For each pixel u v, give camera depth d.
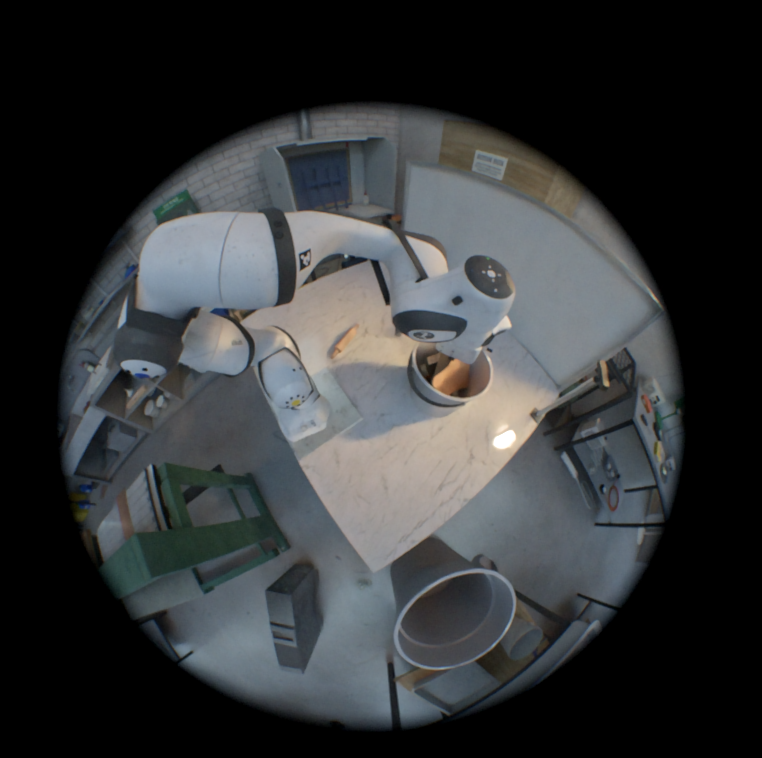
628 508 1.085
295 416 0.680
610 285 0.334
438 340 0.286
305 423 0.711
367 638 0.957
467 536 1.227
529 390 0.832
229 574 0.983
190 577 0.453
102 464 1.189
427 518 0.662
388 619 1.021
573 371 0.711
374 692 0.707
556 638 0.360
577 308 0.532
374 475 0.720
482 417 0.788
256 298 0.162
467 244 0.804
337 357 0.894
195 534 0.565
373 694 0.695
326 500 0.690
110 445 1.101
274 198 0.979
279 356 0.427
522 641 0.613
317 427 0.762
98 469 1.106
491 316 0.213
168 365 0.173
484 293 0.183
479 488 0.691
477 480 0.702
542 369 0.877
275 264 0.140
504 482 1.349
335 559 1.196
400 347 0.909
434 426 0.779
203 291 0.128
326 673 0.798
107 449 1.331
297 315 1.002
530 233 0.496
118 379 1.102
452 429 0.773
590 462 1.140
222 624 0.904
